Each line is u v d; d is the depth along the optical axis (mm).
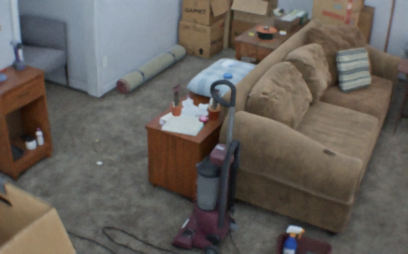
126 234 2992
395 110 4662
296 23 4325
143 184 3466
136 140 3990
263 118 2903
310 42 3935
